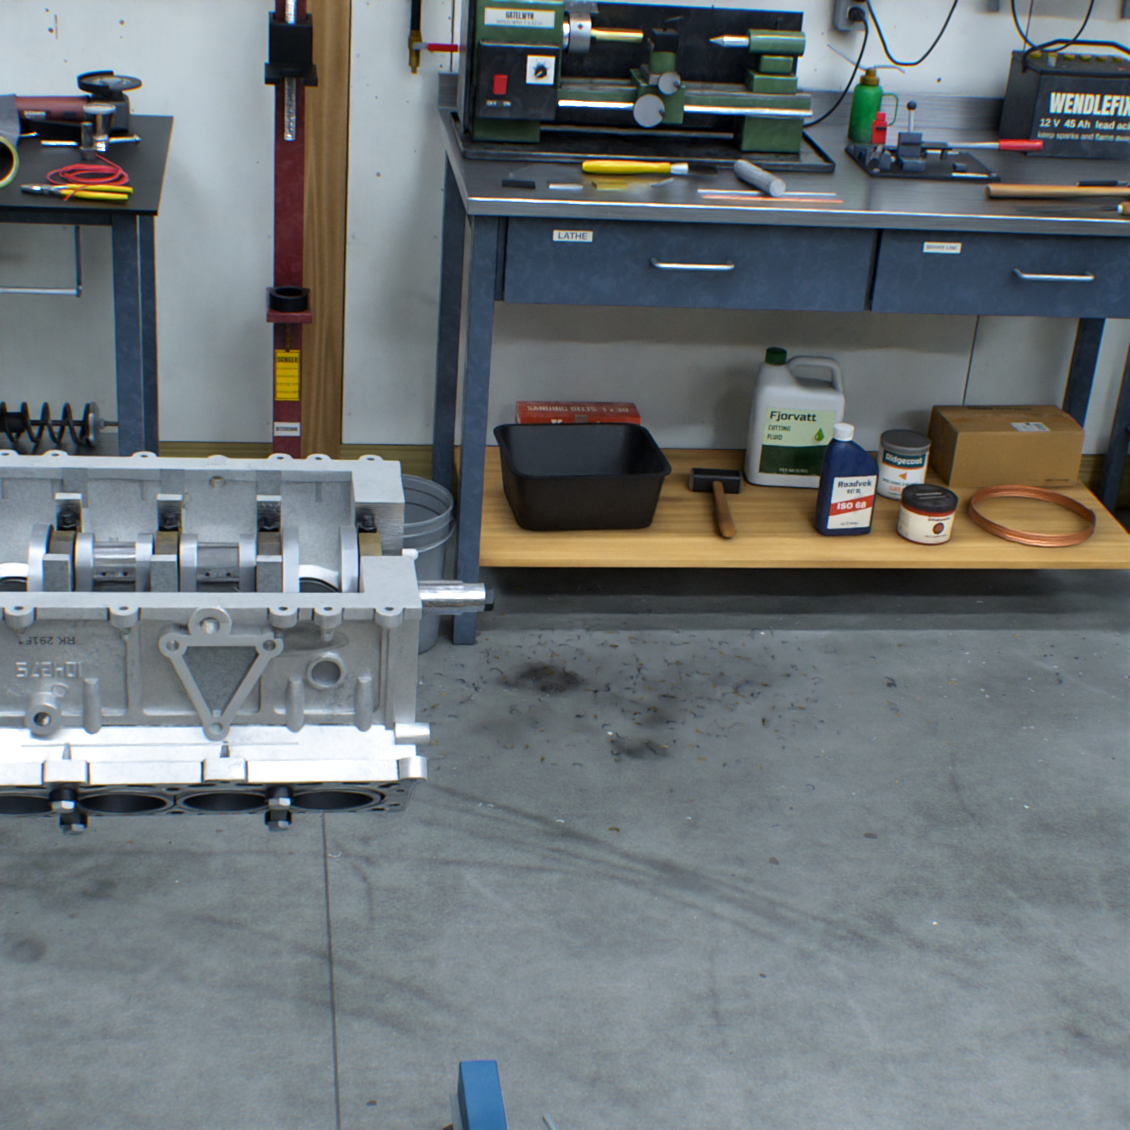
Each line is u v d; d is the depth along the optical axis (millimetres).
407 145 4057
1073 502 4199
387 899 3069
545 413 4160
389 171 4075
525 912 3066
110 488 2018
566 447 4098
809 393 4113
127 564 1875
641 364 4350
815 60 4100
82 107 3741
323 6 3909
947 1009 2928
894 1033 2868
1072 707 3795
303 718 1819
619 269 3526
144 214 3331
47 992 2808
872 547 3963
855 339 4397
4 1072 2652
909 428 4516
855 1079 2770
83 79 3772
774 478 4190
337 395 4281
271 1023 2784
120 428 3556
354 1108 2641
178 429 4262
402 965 2924
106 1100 2619
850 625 4038
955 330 4422
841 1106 2717
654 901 3118
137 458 2024
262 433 4294
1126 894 3236
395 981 2889
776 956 3013
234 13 3889
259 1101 2639
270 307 3865
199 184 4031
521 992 2888
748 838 3300
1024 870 3277
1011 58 4069
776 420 4130
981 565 3950
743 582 4182
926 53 4045
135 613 1727
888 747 3606
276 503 1959
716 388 4402
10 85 3890
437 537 3688
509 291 3515
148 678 1785
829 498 3953
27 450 4010
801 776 3492
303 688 1813
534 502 3866
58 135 3711
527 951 2978
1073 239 3626
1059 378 4514
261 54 3932
